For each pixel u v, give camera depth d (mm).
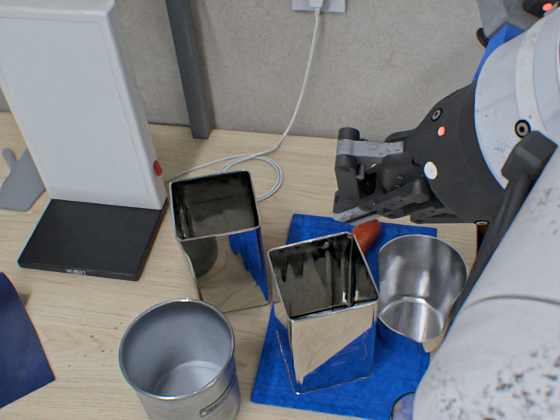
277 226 1122
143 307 1029
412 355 944
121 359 804
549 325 133
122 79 935
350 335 833
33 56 932
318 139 1258
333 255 892
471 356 142
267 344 969
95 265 1065
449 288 937
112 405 924
